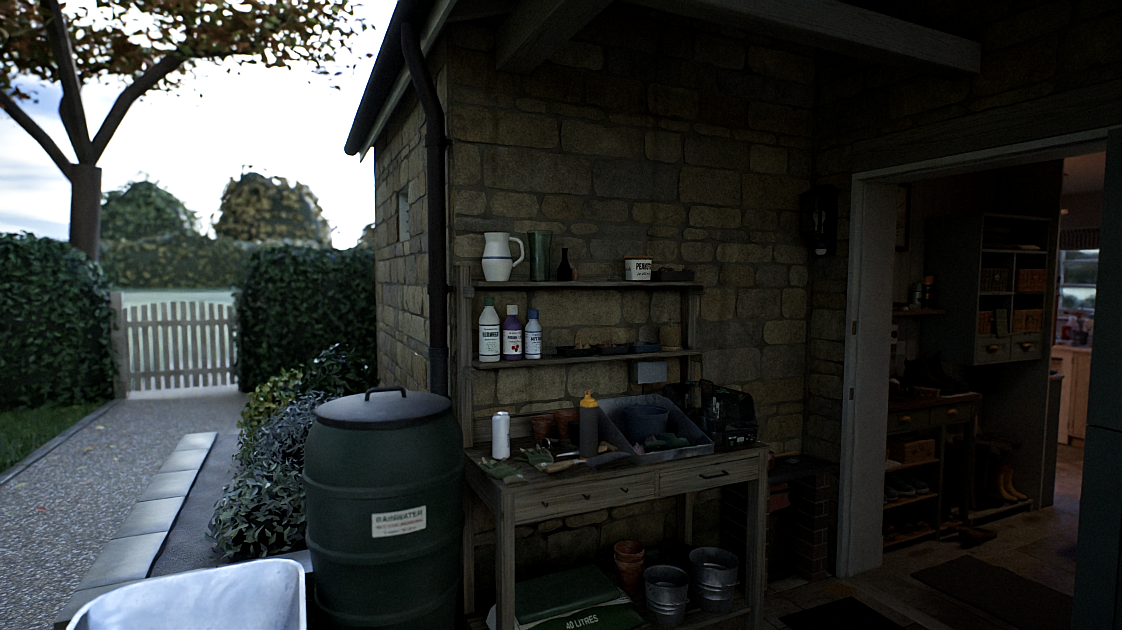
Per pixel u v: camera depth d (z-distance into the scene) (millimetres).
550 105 2382
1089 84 1980
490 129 2265
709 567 2456
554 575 2274
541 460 2023
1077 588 1939
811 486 2900
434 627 1806
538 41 1976
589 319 2519
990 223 3873
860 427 2925
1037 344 3738
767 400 3005
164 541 2362
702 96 2696
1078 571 1935
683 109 2651
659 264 2661
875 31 2009
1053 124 2062
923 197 3676
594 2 1695
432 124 2090
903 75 2577
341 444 1666
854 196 2804
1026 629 2506
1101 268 1856
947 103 2409
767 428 3024
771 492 2865
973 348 3455
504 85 2284
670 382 2725
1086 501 1909
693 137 2693
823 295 3002
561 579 2243
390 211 3626
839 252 2905
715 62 2717
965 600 2731
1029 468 3859
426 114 2098
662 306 2672
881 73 2661
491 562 2401
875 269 2889
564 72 2389
